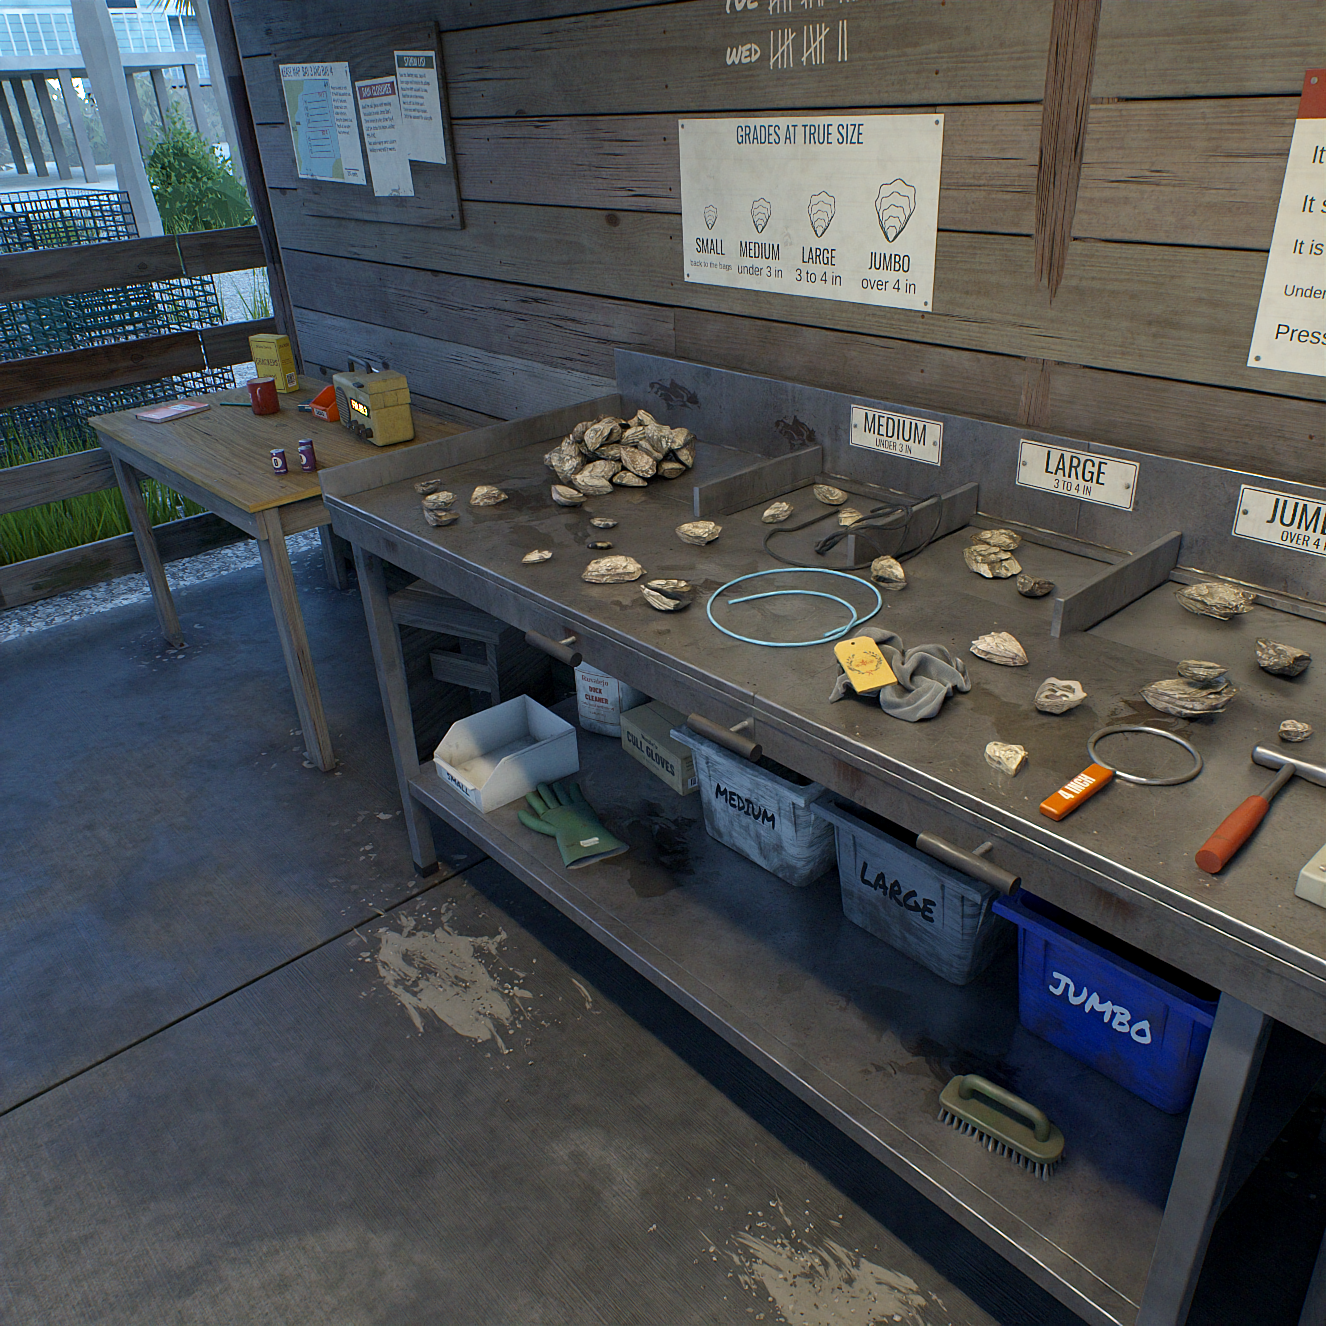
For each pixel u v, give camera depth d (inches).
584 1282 64.68
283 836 105.55
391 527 75.58
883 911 71.99
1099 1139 59.27
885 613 60.98
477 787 91.99
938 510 69.76
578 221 97.23
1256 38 54.26
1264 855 41.06
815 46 73.06
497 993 85.78
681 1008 83.46
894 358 77.09
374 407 112.03
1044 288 67.02
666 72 83.56
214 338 152.78
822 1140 72.51
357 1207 69.78
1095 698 51.76
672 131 85.20
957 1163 58.39
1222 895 39.22
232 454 115.02
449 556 70.64
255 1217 69.50
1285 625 58.76
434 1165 72.25
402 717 91.49
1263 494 59.55
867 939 73.82
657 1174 70.85
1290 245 56.24
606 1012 83.47
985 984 69.68
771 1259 65.30
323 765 114.92
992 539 69.07
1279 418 59.60
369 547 79.71
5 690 135.37
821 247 78.35
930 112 68.57
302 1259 66.82
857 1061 64.74
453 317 118.03
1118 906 40.57
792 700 52.96
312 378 144.96
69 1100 78.49
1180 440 64.05
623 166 90.58
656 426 82.82
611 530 74.44
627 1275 64.93
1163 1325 48.11
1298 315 57.09
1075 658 55.32
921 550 69.49
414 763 93.90
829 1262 64.96
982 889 63.42
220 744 121.39
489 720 95.64
